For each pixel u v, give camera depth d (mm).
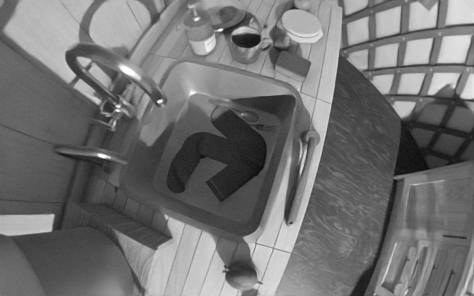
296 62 520
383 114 1498
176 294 431
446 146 1128
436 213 819
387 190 1373
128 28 444
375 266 1255
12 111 204
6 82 170
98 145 492
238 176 661
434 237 762
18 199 250
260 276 444
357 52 1448
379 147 1440
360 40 1324
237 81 580
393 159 1422
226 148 679
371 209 1346
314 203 1358
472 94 706
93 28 329
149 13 493
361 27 1212
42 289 121
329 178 1392
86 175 468
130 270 314
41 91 263
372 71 1433
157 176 663
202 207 645
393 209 1330
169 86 570
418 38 854
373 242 1295
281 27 577
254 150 674
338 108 1498
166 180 661
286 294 1229
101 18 335
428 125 1209
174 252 454
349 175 1396
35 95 251
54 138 339
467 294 364
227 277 397
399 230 1106
